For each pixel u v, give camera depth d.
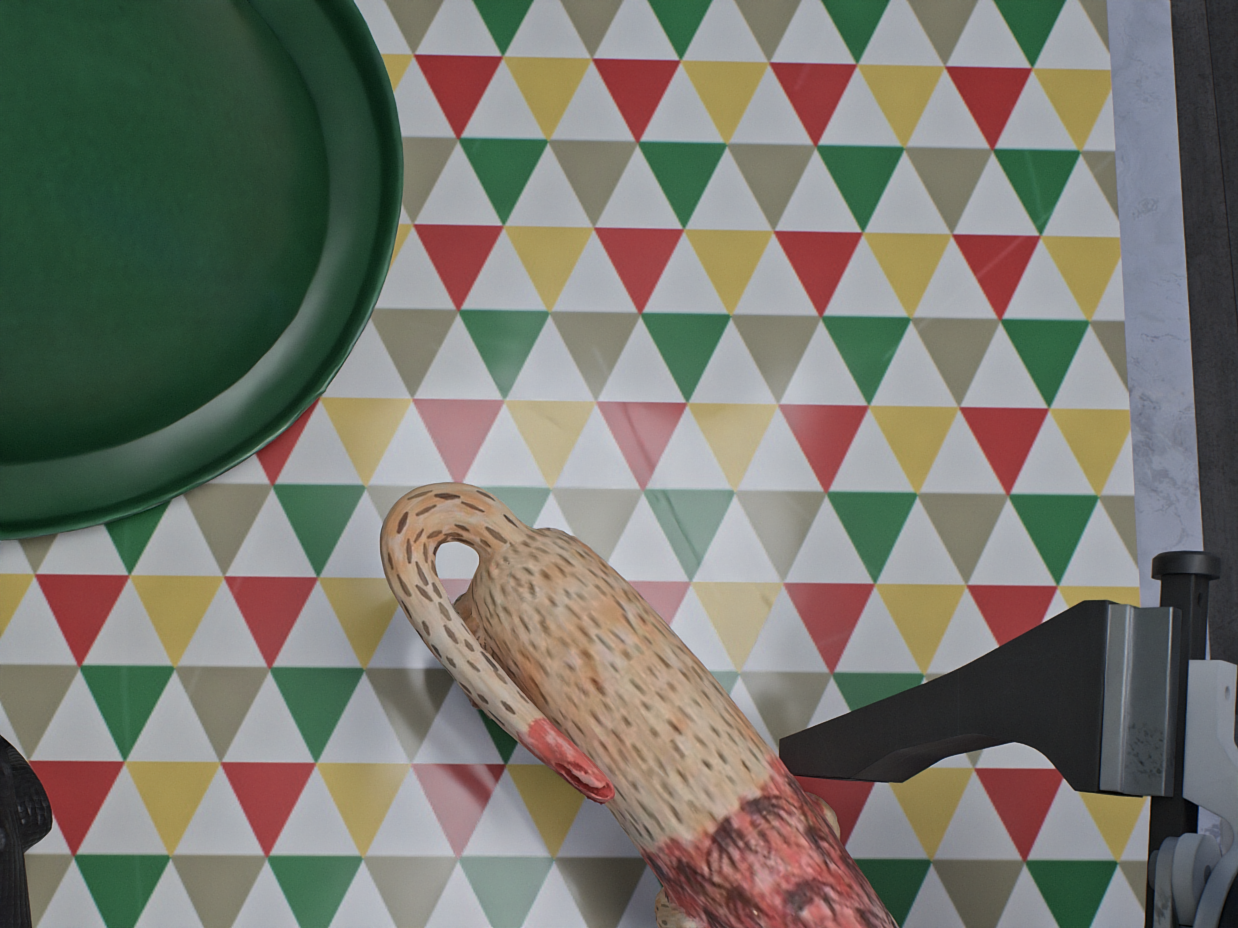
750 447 0.476
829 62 0.492
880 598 0.471
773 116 0.489
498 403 0.475
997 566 0.474
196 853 0.455
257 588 0.465
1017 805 0.465
